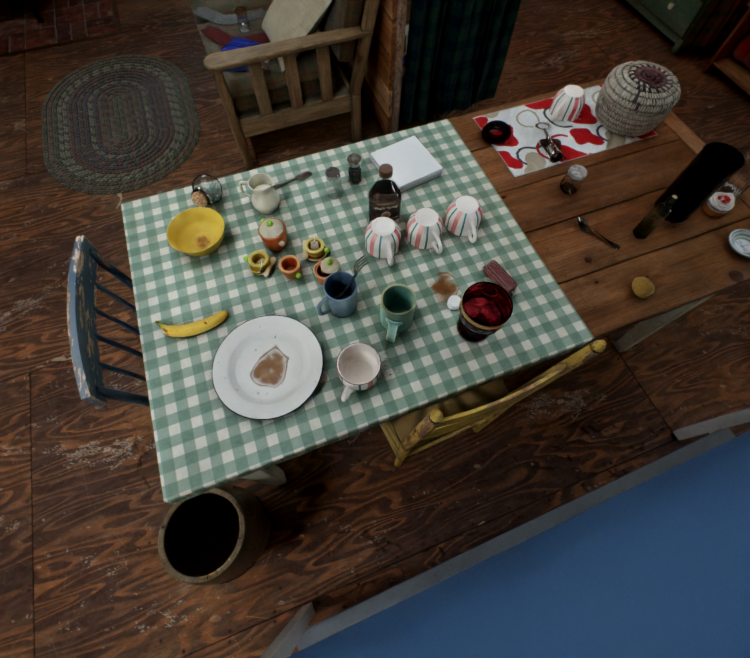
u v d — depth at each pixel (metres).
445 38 2.009
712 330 1.870
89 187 2.211
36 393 1.721
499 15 1.977
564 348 1.012
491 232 1.165
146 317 1.041
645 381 1.762
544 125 1.359
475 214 1.103
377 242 1.073
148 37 2.808
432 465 1.606
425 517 1.526
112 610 1.395
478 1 1.873
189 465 0.886
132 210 1.191
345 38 1.845
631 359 1.805
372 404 0.947
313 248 1.105
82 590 1.419
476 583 0.607
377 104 2.336
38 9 2.936
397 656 0.452
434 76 2.194
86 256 1.013
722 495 0.504
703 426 1.501
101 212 2.143
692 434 1.560
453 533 1.503
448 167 1.274
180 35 2.820
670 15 2.692
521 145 1.319
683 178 1.092
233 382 0.957
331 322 1.038
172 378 0.971
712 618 0.265
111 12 2.926
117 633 1.368
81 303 0.943
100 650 1.348
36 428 1.658
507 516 1.529
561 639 0.326
